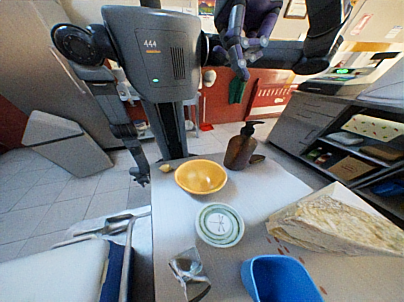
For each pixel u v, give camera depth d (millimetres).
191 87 516
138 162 772
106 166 1451
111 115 496
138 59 388
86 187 1256
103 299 277
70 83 1048
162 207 291
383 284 184
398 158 869
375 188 1003
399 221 941
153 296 398
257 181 352
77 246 319
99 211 1043
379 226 160
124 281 200
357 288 181
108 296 298
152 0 340
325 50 360
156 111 707
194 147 1853
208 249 223
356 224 163
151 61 399
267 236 238
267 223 249
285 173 377
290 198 306
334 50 380
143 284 420
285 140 1555
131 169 838
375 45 2140
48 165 1554
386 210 1013
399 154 874
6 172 1459
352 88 1036
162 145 920
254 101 2313
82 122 1315
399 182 939
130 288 398
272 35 1649
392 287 182
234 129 2361
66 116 1232
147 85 449
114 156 1693
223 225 249
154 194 321
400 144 1100
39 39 833
